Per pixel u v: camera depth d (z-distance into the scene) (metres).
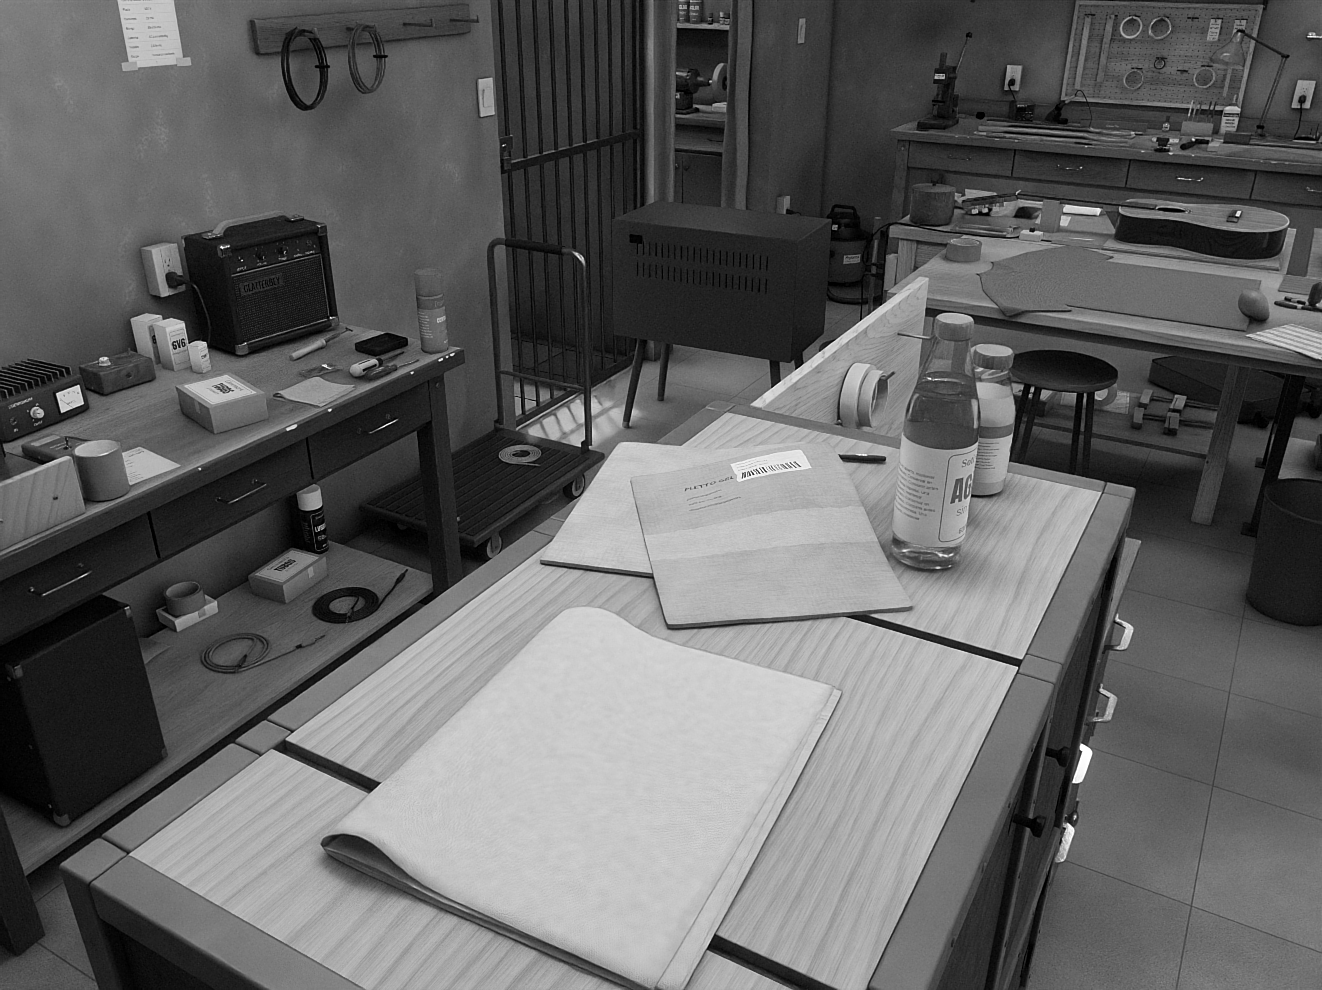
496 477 3.597
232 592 3.009
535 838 0.700
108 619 2.176
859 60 5.928
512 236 3.994
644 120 4.564
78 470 1.982
